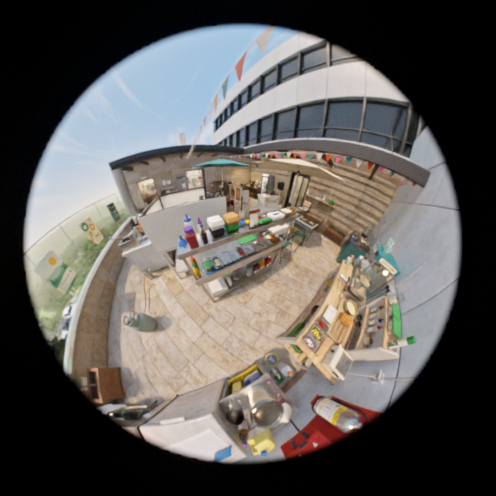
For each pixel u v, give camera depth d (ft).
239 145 20.904
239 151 11.758
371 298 2.250
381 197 4.344
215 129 25.677
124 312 3.236
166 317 3.949
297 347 2.814
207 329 3.917
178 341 3.156
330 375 0.897
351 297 2.486
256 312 4.798
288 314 4.624
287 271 7.027
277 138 12.230
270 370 2.456
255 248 4.343
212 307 4.875
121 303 3.556
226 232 2.932
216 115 20.873
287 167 7.590
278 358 2.874
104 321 1.985
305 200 13.275
